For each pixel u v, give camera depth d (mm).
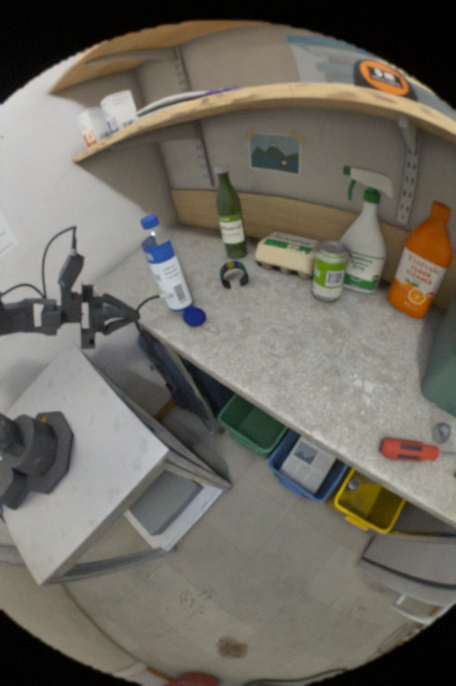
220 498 1071
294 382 391
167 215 801
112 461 409
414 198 311
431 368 313
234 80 305
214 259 647
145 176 646
